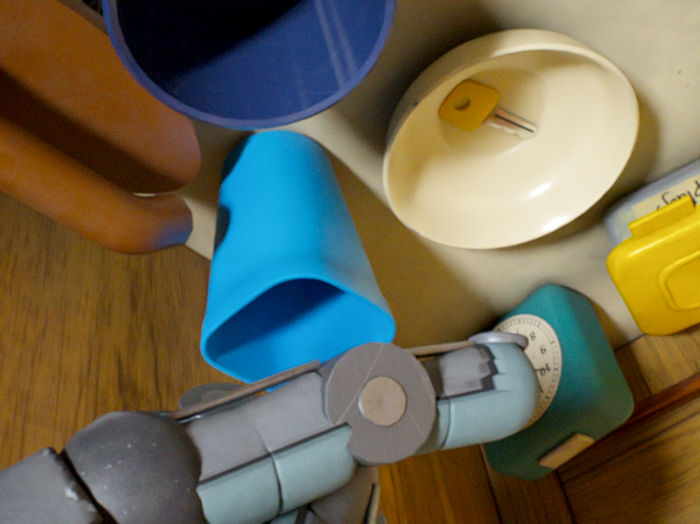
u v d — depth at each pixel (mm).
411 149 374
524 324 467
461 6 337
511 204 400
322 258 303
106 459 120
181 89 250
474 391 146
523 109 375
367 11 250
